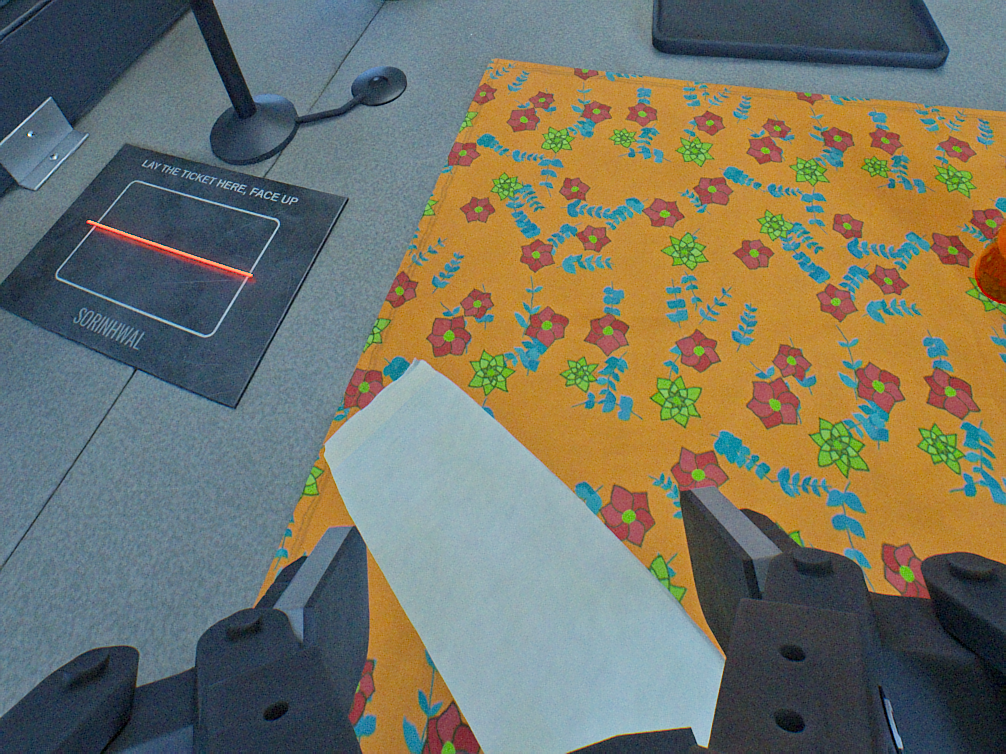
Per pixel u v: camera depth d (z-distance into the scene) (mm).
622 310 310
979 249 305
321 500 250
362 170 413
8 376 308
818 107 406
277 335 319
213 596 225
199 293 341
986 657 63
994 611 64
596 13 526
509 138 421
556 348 298
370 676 202
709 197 361
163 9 565
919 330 277
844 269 309
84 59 482
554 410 273
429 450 117
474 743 187
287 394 292
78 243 377
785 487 234
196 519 247
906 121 384
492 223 366
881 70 428
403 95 470
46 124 447
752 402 263
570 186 381
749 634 57
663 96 435
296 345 314
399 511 107
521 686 81
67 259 367
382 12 564
